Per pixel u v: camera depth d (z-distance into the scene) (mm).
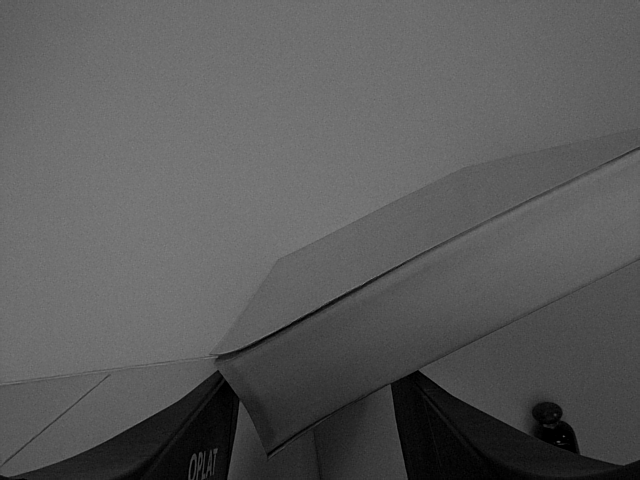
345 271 141
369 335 116
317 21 292
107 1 291
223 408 124
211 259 304
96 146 298
